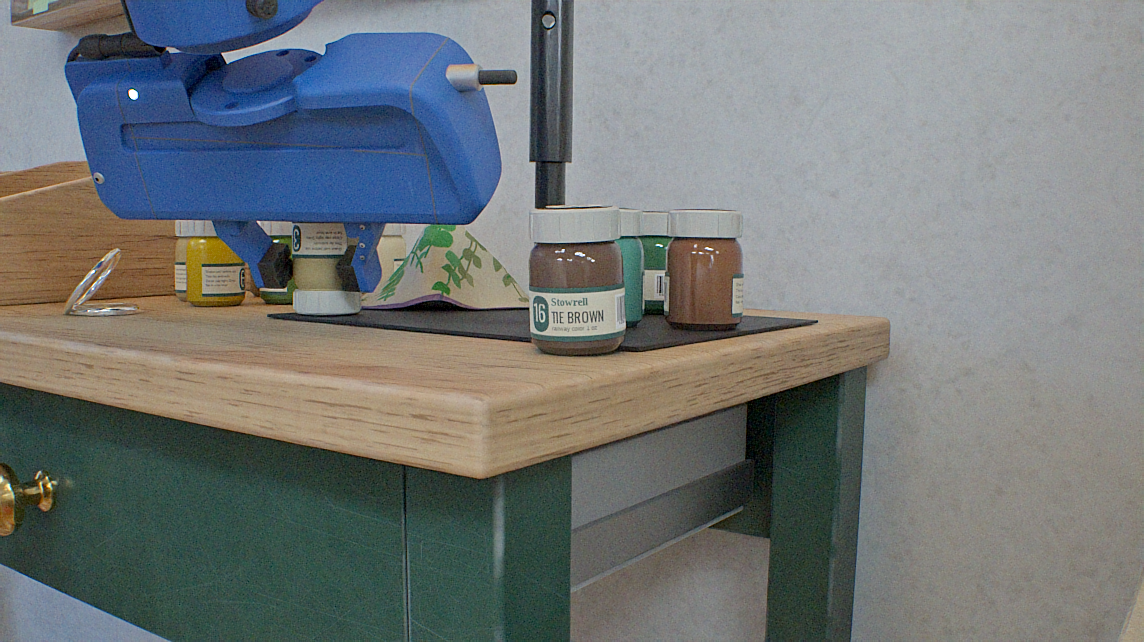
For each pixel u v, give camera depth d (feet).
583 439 1.095
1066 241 1.791
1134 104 1.704
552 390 1.047
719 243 1.521
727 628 2.233
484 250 1.971
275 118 1.423
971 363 1.905
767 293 2.124
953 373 1.925
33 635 3.995
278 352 1.267
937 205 1.916
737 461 1.947
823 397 1.849
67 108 3.522
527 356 1.262
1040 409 1.839
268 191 1.535
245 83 1.453
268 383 1.119
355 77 1.374
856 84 1.982
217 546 1.321
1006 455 1.880
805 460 1.877
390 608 1.152
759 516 2.009
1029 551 1.867
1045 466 1.841
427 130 1.387
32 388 1.430
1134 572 1.762
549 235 1.243
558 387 1.056
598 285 1.248
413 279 1.854
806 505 1.882
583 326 1.249
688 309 1.529
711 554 2.241
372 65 1.396
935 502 1.962
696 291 1.522
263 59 1.513
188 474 1.343
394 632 1.152
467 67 1.400
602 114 2.303
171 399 1.224
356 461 1.161
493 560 1.050
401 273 1.943
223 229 1.637
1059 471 1.827
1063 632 1.839
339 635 1.204
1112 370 1.763
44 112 3.616
